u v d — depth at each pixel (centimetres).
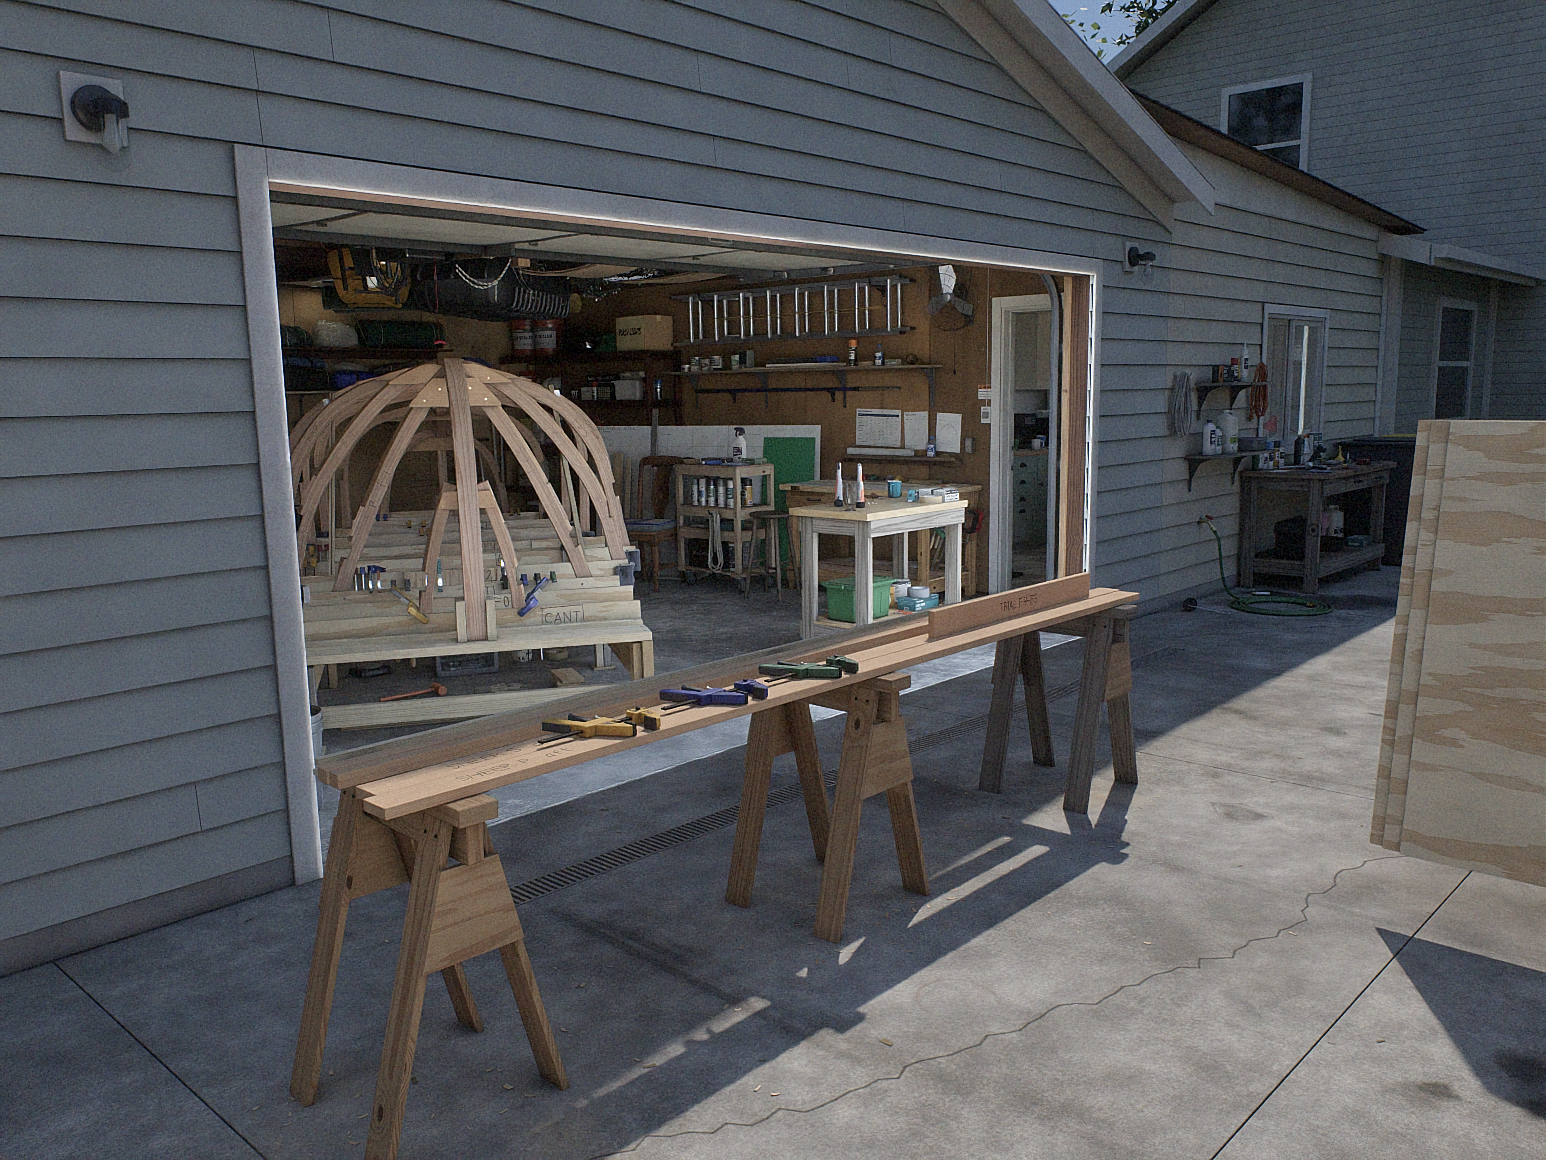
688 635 756.7
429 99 389.2
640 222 454.4
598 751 265.2
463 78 396.7
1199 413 826.4
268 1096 265.9
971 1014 295.7
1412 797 340.2
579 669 669.0
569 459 699.9
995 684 460.7
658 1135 249.5
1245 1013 294.1
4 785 319.8
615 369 1134.0
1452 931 335.8
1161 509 801.9
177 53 333.0
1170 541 814.7
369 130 375.6
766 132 500.5
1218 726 538.6
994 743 457.9
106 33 320.1
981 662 670.1
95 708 334.3
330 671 628.9
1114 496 752.2
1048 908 354.7
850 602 660.3
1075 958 323.6
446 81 392.1
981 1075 269.5
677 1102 261.2
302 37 357.3
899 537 725.1
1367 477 917.6
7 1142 250.9
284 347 1001.0
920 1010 298.0
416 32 384.4
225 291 348.1
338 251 763.0
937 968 319.3
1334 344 1003.2
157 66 329.1
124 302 330.0
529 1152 244.8
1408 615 345.4
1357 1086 263.0
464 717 568.2
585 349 1113.6
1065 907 355.2
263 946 338.4
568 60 425.5
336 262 813.1
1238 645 702.5
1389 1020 289.8
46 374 317.6
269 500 361.6
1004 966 319.8
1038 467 1111.2
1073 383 722.2
